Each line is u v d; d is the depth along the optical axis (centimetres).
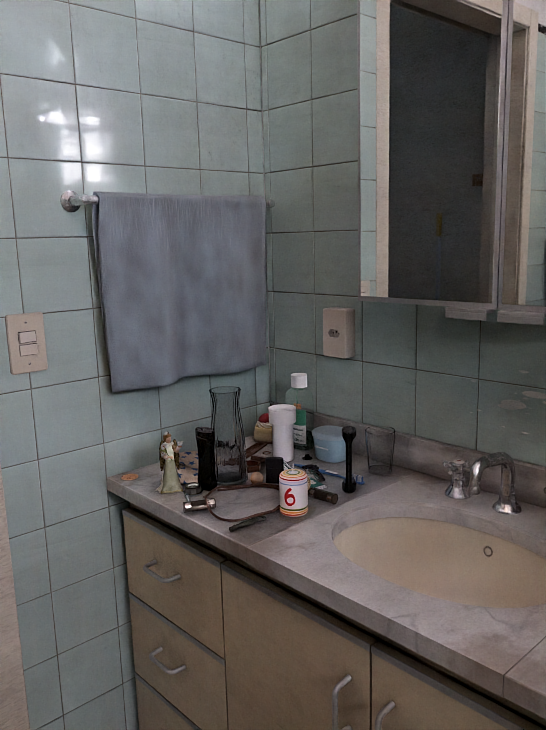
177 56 148.6
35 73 127.8
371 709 100.2
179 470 144.3
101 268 134.6
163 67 146.6
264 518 121.5
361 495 132.9
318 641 106.2
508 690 77.6
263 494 134.7
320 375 165.9
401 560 129.1
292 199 163.9
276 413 151.1
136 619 152.8
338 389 162.0
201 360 156.0
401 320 145.0
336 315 154.0
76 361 141.0
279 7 157.6
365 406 156.3
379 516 129.0
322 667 106.5
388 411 151.4
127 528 149.3
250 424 177.5
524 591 114.9
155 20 143.8
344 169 150.4
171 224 144.7
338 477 143.1
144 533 143.8
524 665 79.5
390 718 96.9
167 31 146.2
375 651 97.0
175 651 141.4
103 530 150.5
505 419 130.0
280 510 124.7
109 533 151.7
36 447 137.4
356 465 150.3
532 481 125.3
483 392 132.7
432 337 139.7
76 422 142.7
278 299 173.1
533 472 124.9
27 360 132.8
